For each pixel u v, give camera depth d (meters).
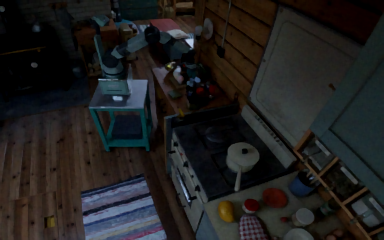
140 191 1.977
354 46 0.771
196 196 1.270
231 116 1.561
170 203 1.918
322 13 0.868
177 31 3.440
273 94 1.279
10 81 2.505
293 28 1.014
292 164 1.240
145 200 1.918
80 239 1.637
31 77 2.581
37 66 2.511
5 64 2.340
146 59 3.679
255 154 1.173
